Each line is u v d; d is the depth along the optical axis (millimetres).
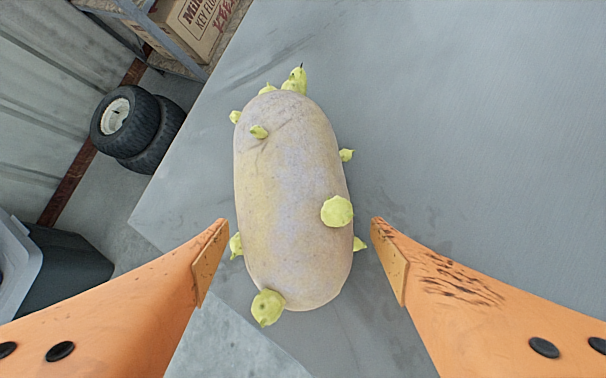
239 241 133
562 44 130
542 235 114
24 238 1072
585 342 53
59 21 1347
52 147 1518
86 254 1324
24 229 1102
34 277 1002
